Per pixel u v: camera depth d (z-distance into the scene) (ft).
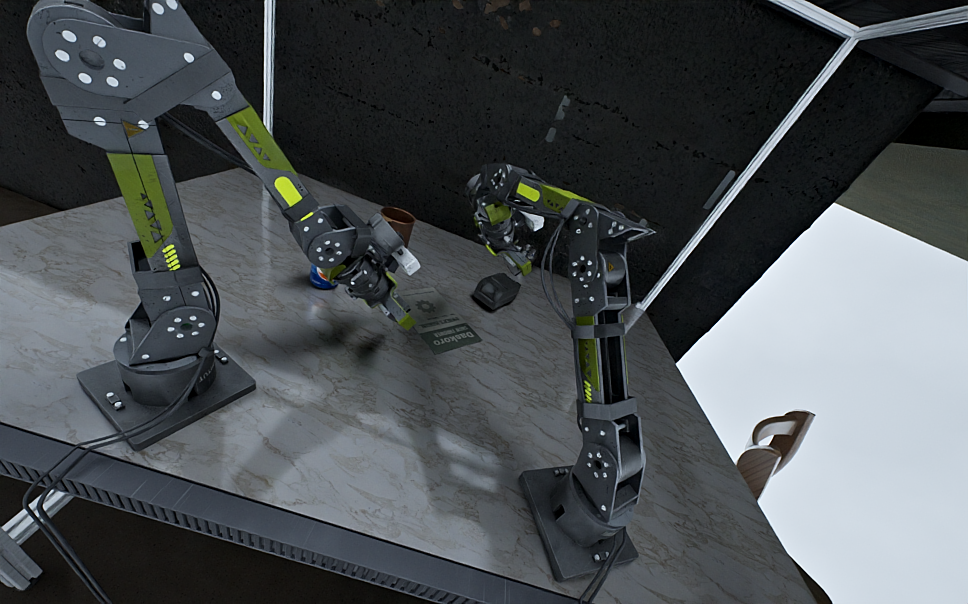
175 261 1.142
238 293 2.137
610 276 1.477
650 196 4.546
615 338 1.578
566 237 4.987
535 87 4.114
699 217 4.580
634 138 4.230
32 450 1.209
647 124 4.115
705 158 4.213
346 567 1.331
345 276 1.652
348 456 1.566
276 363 1.828
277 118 4.776
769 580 1.812
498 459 1.829
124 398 1.390
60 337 1.545
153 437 1.324
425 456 1.698
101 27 0.762
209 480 1.311
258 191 3.286
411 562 1.333
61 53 0.752
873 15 2.933
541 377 2.513
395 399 1.908
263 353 1.850
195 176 5.450
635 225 1.445
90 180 5.814
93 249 2.017
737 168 4.184
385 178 4.977
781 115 3.870
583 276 1.495
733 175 4.258
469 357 2.412
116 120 0.874
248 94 4.680
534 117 4.280
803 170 4.087
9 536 2.435
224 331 1.876
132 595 2.917
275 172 1.159
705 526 1.949
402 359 2.172
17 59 4.930
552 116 4.245
